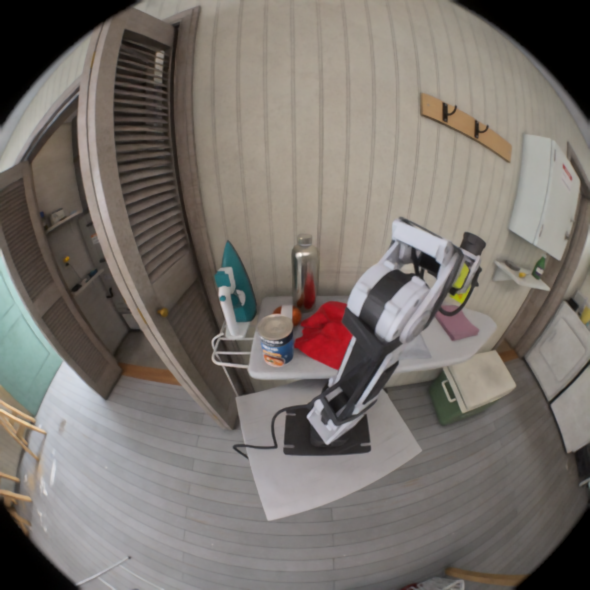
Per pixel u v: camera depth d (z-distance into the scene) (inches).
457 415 35.86
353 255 27.38
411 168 18.54
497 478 22.93
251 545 21.97
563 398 22.91
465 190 18.89
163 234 20.15
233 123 15.44
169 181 18.23
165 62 6.56
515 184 15.13
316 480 13.53
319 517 27.96
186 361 26.54
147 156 13.16
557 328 32.21
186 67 8.18
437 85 9.13
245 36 6.33
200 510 27.08
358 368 8.43
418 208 22.06
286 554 20.65
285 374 20.27
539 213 12.48
